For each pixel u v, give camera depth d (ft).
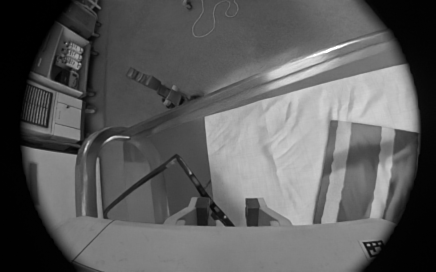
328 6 3.224
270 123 0.758
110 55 6.000
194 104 0.870
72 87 5.247
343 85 0.681
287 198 0.667
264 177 0.724
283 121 0.747
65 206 3.525
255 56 3.627
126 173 1.044
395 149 0.554
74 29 5.963
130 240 0.261
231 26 4.068
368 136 0.604
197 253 0.241
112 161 4.641
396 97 0.586
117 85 5.338
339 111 0.666
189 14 4.778
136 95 4.835
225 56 3.928
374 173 0.569
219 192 0.788
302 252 0.235
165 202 0.890
